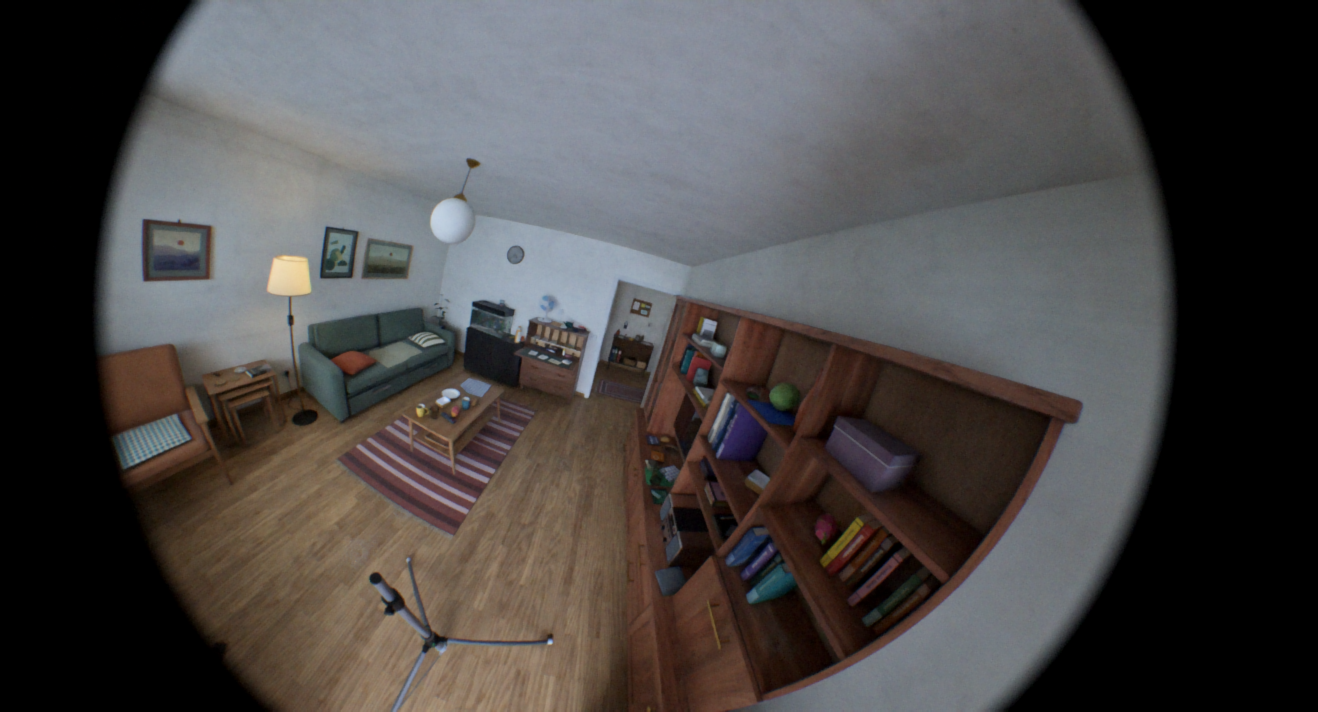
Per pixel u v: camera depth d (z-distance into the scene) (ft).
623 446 9.006
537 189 5.232
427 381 8.152
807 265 3.471
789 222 3.312
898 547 0.707
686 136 2.168
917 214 1.456
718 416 3.611
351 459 3.126
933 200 1.153
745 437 3.121
